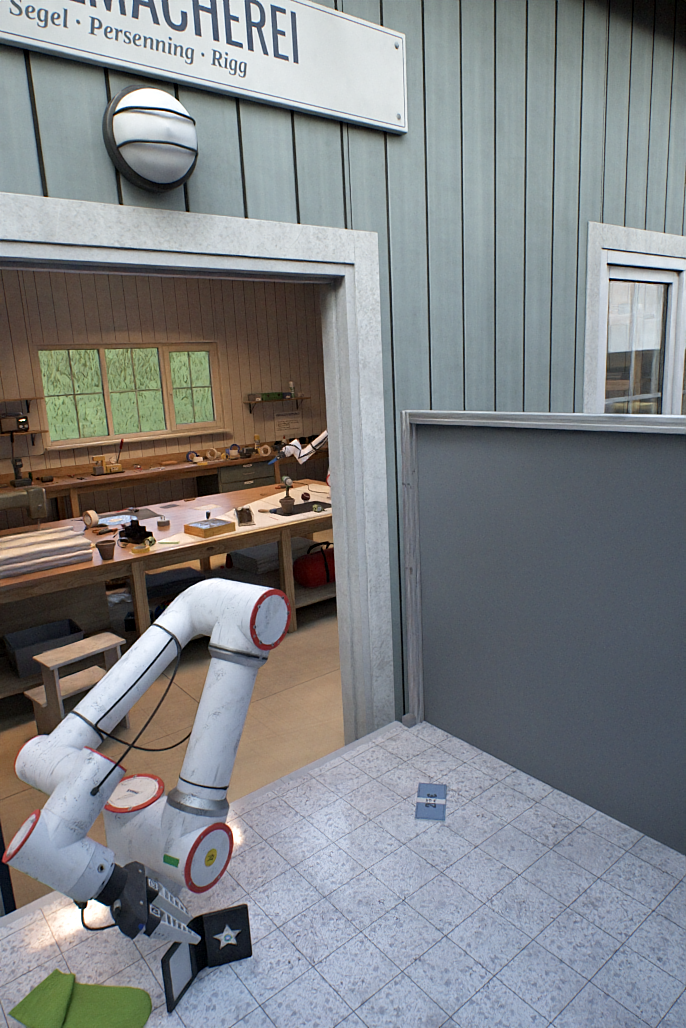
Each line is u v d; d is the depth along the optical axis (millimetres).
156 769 3132
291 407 8311
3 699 3916
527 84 2103
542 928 1160
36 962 1145
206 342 7545
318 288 8311
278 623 1263
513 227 2155
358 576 1959
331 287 1812
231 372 7740
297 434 8422
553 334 2360
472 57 1944
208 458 7490
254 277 1666
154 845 1157
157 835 1163
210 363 7609
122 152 1342
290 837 1420
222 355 7639
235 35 1477
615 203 2477
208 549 4222
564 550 1406
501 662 1598
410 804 1507
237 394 7827
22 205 1283
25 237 1294
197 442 7601
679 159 2704
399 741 1763
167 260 1477
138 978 1104
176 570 5369
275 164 1606
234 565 5742
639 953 1102
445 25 1866
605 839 1366
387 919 1196
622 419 1225
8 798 2970
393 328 1905
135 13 1344
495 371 2200
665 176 2658
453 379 2082
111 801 1232
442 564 1696
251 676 1232
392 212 1844
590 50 2268
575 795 1494
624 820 1406
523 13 2048
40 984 1100
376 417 1903
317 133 1664
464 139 1970
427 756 1689
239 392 7839
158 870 1161
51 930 1210
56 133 1308
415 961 1109
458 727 1755
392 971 1093
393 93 1761
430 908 1215
